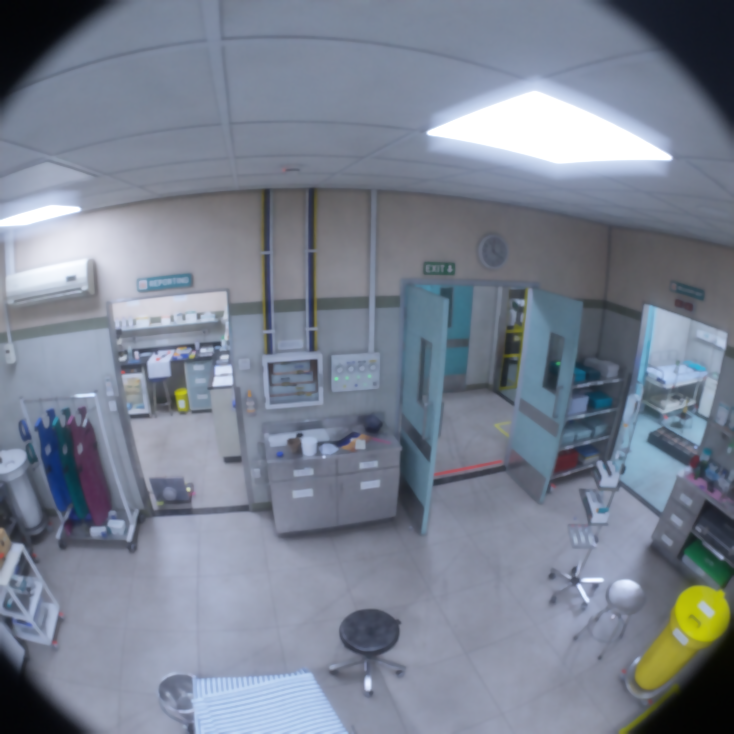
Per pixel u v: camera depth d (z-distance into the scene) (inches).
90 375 117.84
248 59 21.82
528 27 14.85
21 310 102.71
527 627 95.57
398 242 131.92
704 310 108.73
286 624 100.65
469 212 134.38
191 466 177.92
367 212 125.97
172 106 29.46
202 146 49.08
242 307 125.70
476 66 22.38
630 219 108.34
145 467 173.29
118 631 86.10
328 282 130.56
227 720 44.16
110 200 90.16
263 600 108.87
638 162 38.40
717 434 104.76
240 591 111.40
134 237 108.73
